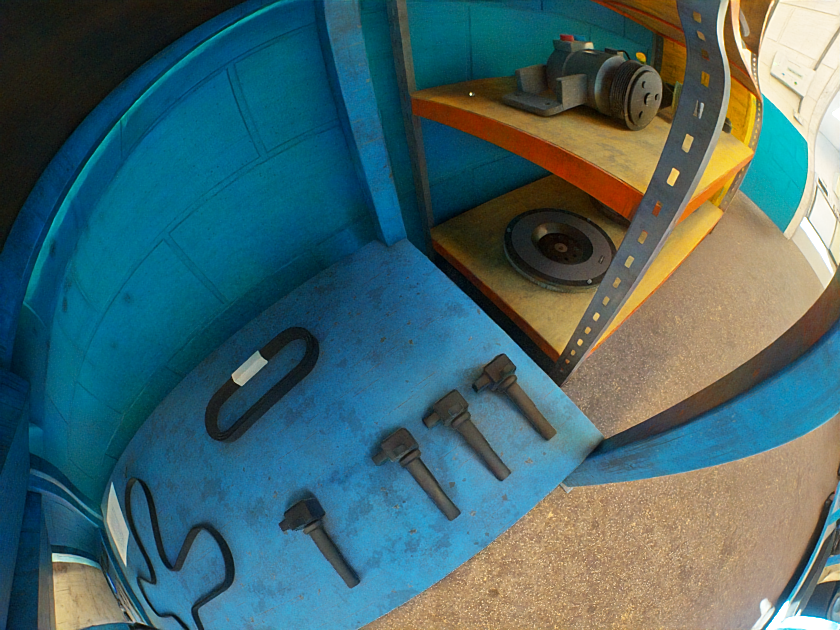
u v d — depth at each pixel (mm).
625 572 453
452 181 661
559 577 464
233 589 292
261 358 448
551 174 865
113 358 318
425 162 539
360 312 500
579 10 294
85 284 162
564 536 500
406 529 349
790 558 308
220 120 238
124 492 333
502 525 347
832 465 382
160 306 375
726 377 165
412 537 344
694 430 175
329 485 375
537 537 503
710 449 166
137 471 364
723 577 393
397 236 563
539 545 496
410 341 470
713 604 363
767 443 114
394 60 315
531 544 498
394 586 314
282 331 467
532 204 740
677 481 523
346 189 509
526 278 614
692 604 382
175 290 386
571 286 570
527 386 429
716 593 377
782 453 499
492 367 391
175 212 293
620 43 440
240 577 304
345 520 354
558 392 422
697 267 792
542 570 473
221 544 313
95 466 303
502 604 448
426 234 696
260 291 543
